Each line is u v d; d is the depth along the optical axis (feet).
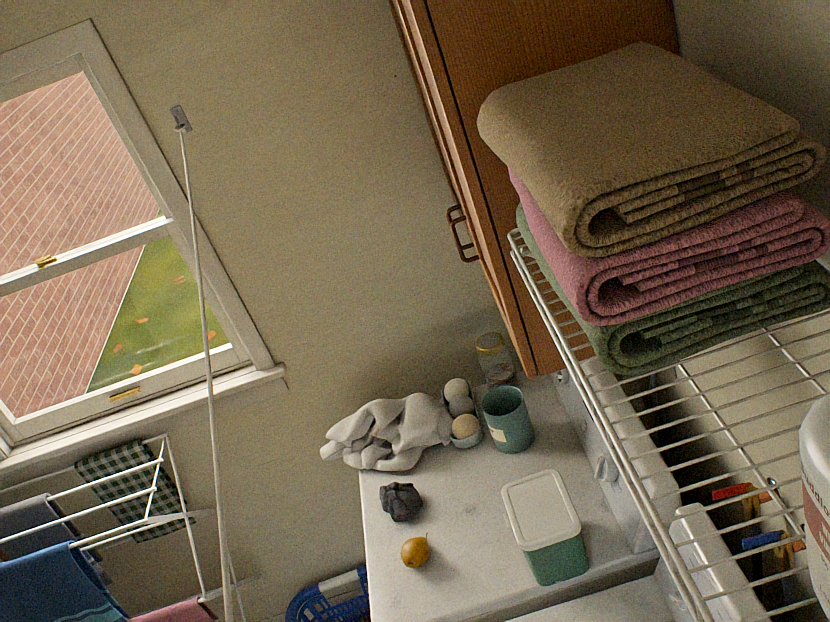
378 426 6.515
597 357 2.770
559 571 5.058
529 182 2.586
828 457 1.495
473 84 3.421
